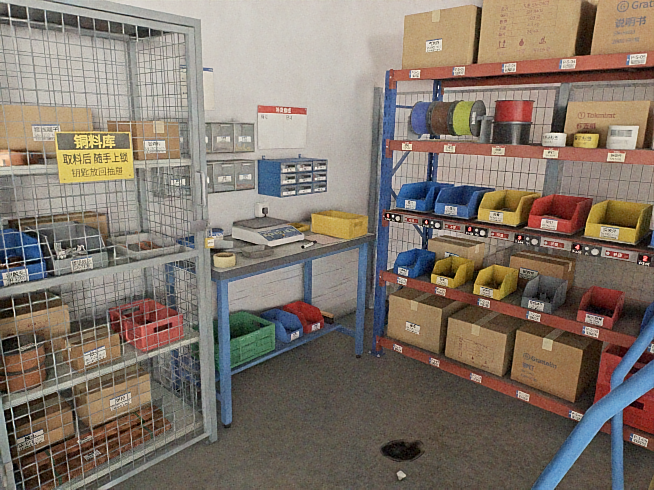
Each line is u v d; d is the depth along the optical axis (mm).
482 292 2682
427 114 2770
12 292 1574
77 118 1932
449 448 2327
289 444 2333
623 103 2309
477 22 2550
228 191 2717
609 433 2328
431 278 2890
